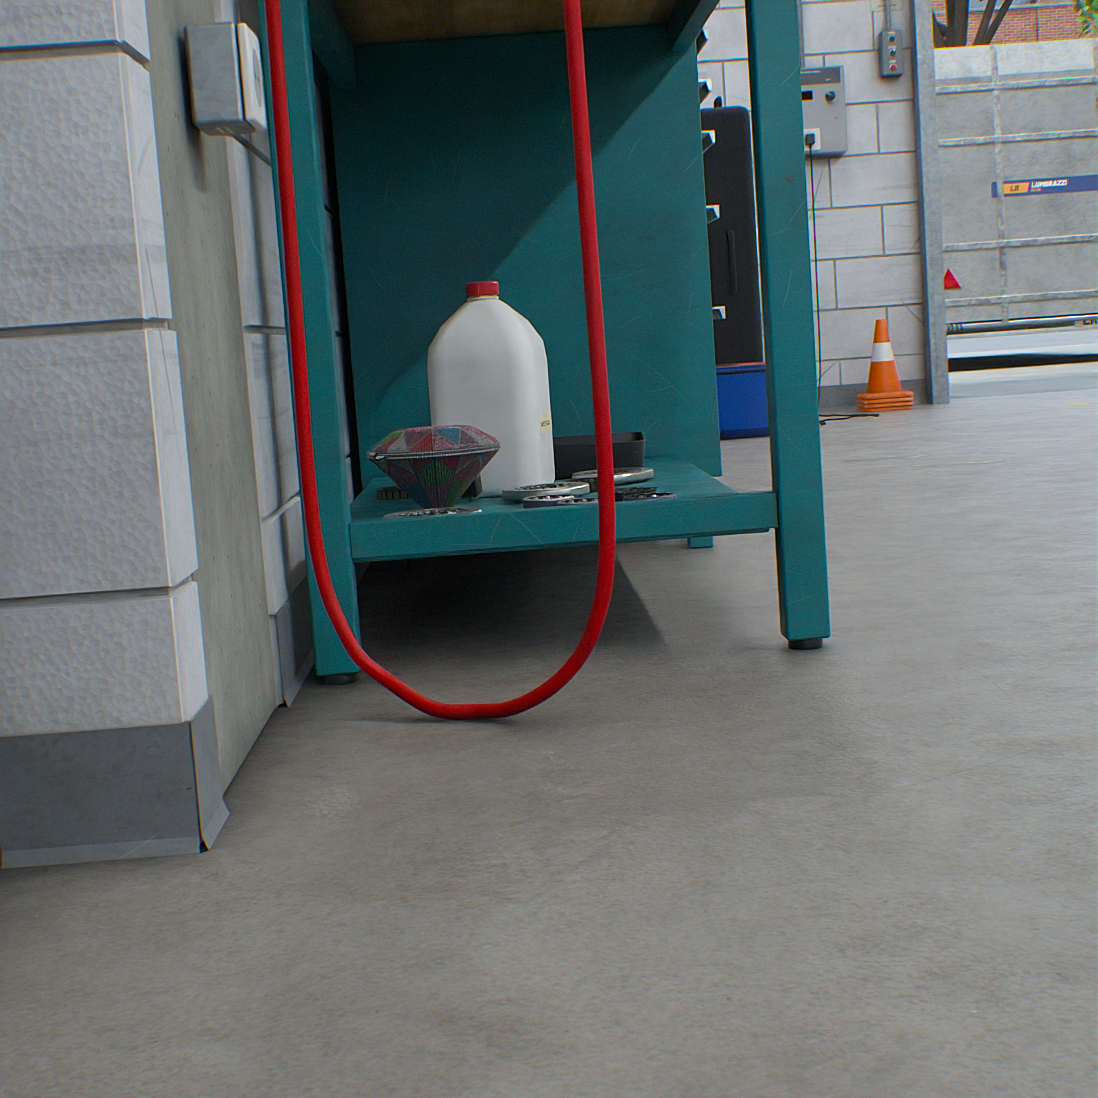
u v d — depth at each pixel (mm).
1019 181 10644
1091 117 10615
